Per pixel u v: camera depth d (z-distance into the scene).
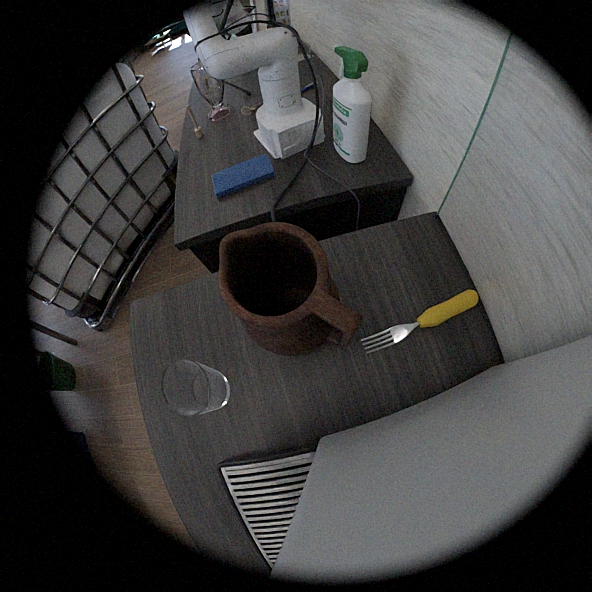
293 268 0.383
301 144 0.541
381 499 0.094
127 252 1.399
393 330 0.406
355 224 0.653
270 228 0.275
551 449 0.062
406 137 0.497
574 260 0.208
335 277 0.446
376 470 0.139
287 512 0.284
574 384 0.104
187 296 0.435
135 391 1.170
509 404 0.150
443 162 0.411
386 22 0.340
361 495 0.106
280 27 0.325
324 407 0.370
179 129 2.007
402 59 0.372
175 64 2.944
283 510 0.265
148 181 1.243
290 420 0.362
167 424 0.349
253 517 0.258
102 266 1.117
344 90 0.397
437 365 0.389
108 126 0.796
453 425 0.172
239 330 0.414
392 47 0.376
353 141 0.483
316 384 0.383
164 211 1.474
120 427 1.072
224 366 0.392
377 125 0.603
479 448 0.107
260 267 0.343
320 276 0.260
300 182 0.522
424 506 0.073
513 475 0.063
